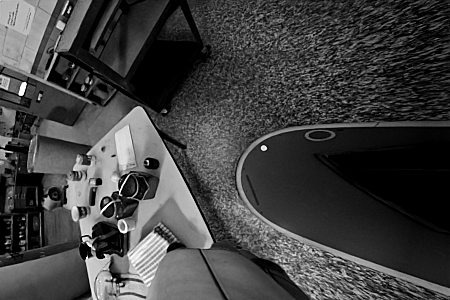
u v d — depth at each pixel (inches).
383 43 18.68
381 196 13.28
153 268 12.98
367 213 13.58
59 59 59.82
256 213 19.41
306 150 16.29
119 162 24.04
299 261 19.31
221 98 33.92
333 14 21.50
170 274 2.16
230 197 28.98
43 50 54.99
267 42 26.29
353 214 13.90
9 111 313.43
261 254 22.25
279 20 25.45
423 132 13.10
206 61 38.17
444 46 17.09
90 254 21.48
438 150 9.77
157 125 50.21
